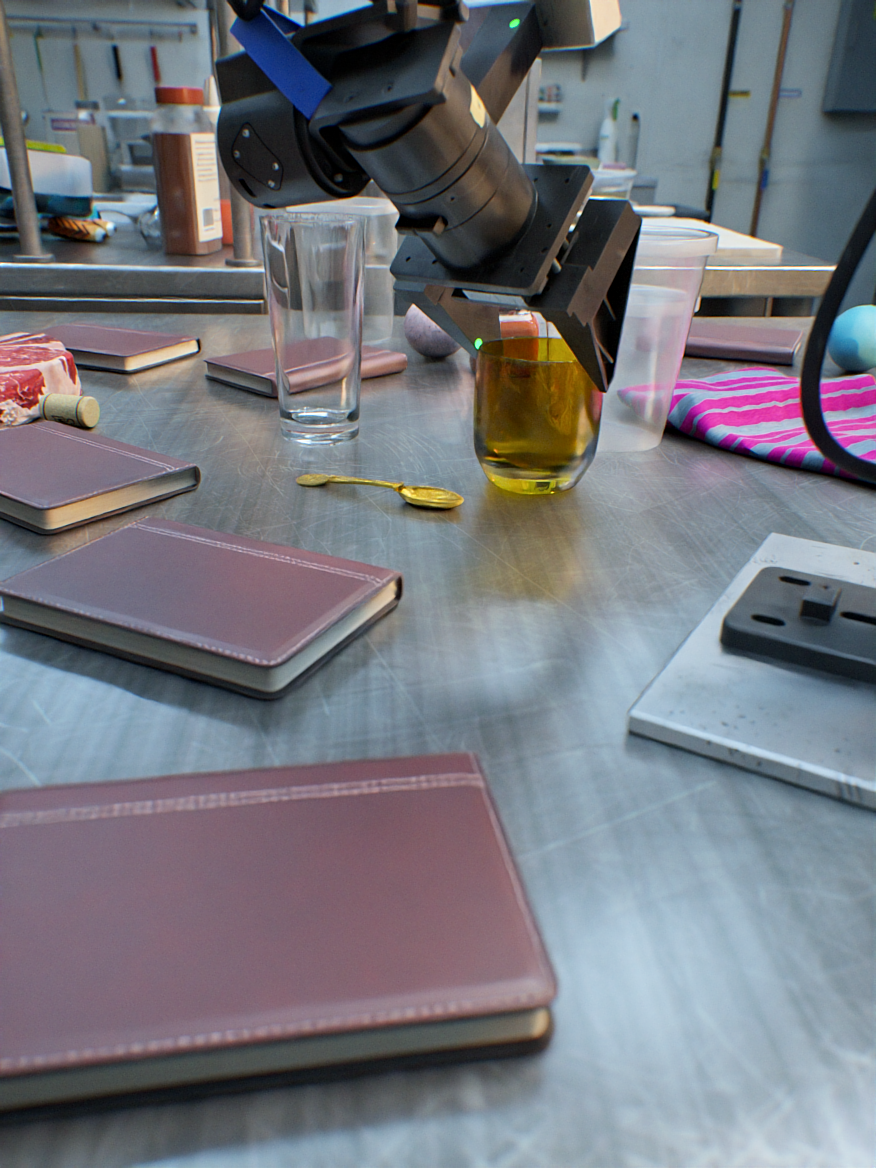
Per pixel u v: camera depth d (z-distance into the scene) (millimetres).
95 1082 223
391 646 425
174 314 1159
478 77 480
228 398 808
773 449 667
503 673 405
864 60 4382
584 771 344
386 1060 234
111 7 4232
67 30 4259
